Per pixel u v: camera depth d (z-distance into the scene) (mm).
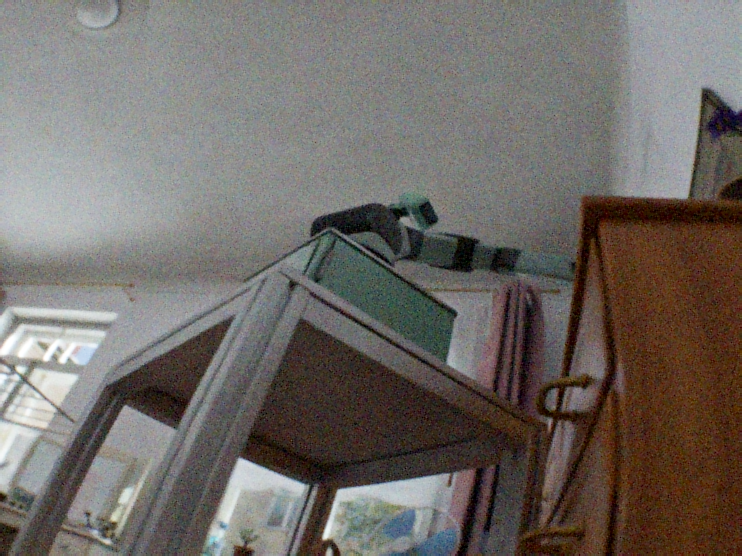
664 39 1510
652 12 1552
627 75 2216
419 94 2719
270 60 2690
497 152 2913
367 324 573
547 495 807
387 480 821
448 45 2456
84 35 2647
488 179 3069
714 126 666
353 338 553
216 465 388
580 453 485
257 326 481
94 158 3439
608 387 391
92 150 3384
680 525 246
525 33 2312
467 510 2176
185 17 2520
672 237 442
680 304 380
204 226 3785
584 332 560
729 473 263
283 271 535
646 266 419
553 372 3035
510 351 2830
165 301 4104
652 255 428
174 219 3781
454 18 2326
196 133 3158
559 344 3189
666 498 263
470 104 2708
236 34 2581
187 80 2859
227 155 3259
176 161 3358
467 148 2932
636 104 2174
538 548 445
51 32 2648
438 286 3730
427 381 591
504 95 2623
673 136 1665
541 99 2594
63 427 3228
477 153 2945
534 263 1171
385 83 2701
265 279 544
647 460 287
